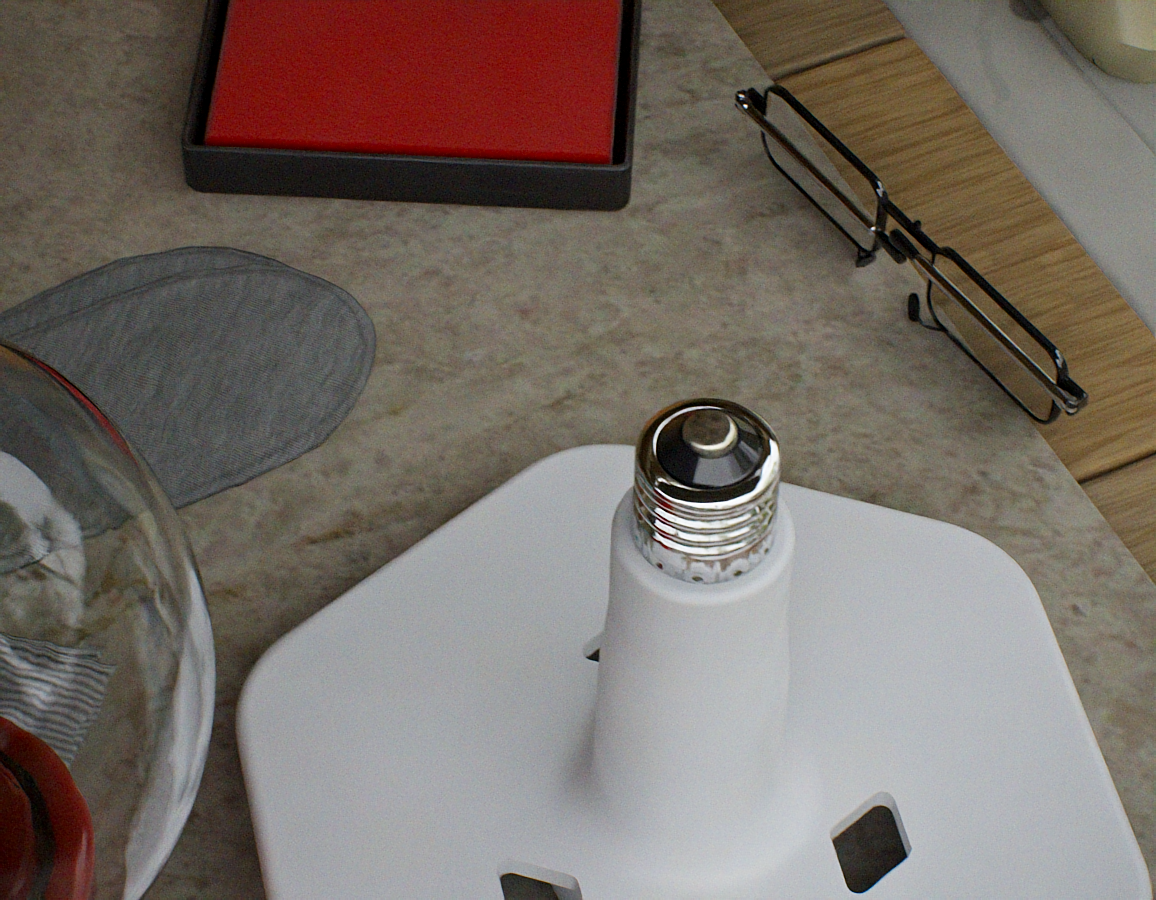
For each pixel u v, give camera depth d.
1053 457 0.733
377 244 0.774
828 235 0.778
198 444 0.726
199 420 0.731
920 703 0.659
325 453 0.731
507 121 0.782
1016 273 0.777
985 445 0.735
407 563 0.681
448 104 0.785
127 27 0.823
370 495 0.723
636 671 0.592
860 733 0.654
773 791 0.628
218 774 0.672
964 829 0.639
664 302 0.763
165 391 0.736
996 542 0.716
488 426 0.737
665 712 0.595
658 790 0.613
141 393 0.736
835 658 0.666
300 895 0.627
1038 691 0.661
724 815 0.619
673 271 0.769
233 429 0.729
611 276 0.768
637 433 0.736
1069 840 0.638
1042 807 0.643
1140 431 0.744
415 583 0.677
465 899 0.626
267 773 0.645
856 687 0.661
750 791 0.617
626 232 0.778
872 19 0.836
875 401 0.743
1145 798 0.672
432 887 0.628
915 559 0.684
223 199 0.783
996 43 0.874
